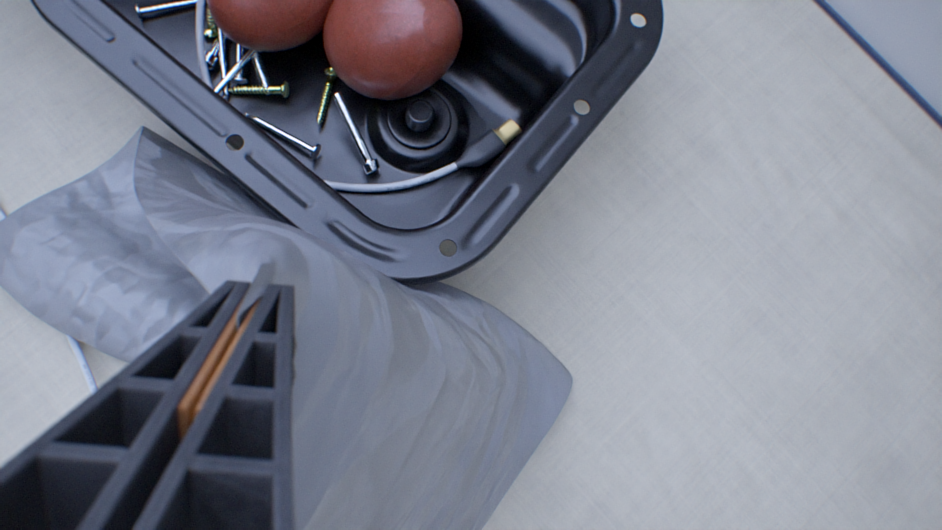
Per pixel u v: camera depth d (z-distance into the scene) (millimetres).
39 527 87
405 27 338
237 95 394
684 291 399
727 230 410
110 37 315
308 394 150
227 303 122
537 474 367
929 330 410
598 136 414
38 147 377
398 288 236
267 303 123
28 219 351
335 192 311
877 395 397
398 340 200
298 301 141
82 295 335
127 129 384
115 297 333
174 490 82
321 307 152
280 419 95
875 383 399
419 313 229
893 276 415
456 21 347
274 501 81
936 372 405
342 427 172
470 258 310
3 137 376
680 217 409
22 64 386
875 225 422
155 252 352
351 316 170
